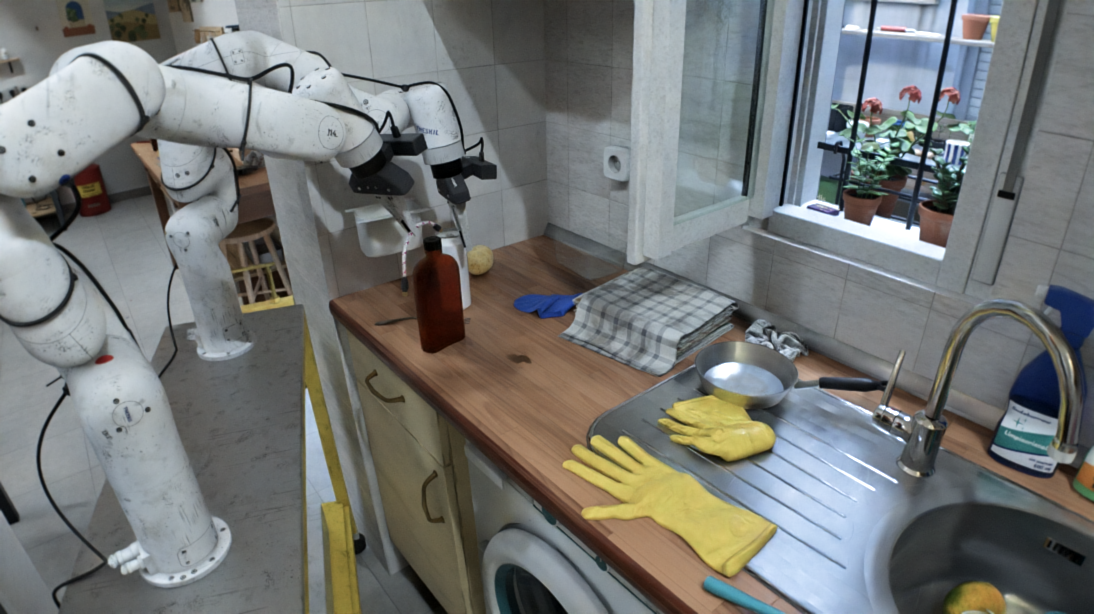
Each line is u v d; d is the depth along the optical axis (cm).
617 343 118.5
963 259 94.2
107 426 66.6
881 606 67.2
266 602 76.6
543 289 141.8
